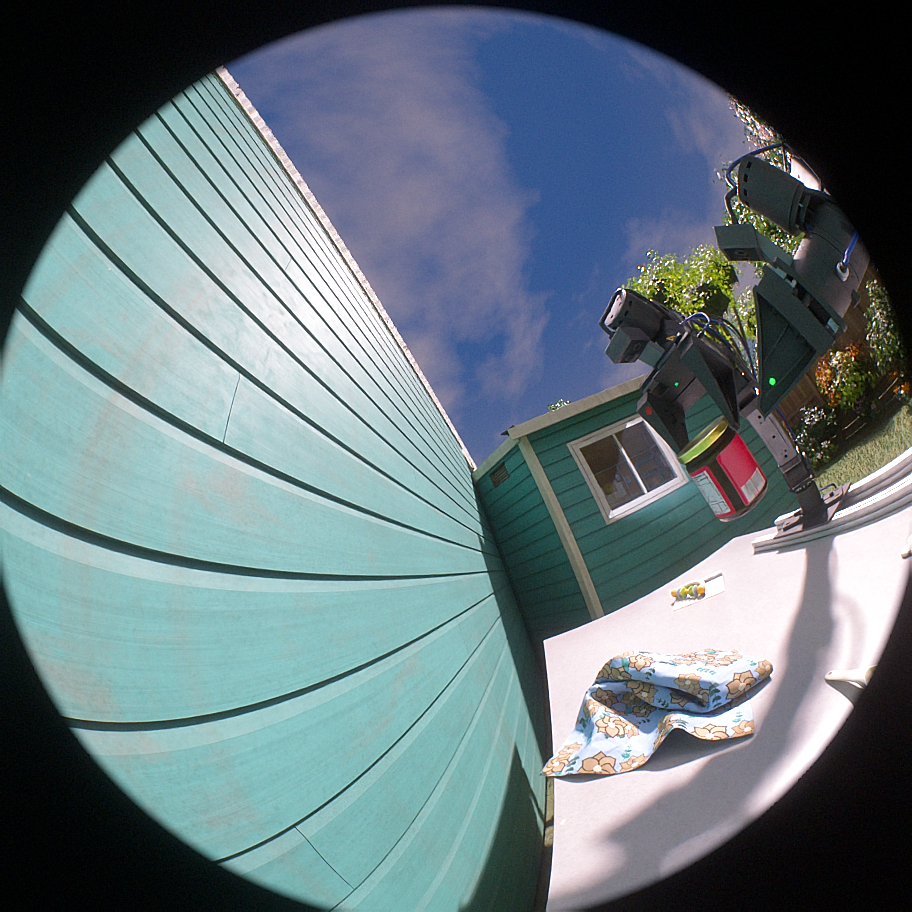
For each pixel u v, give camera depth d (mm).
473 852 113
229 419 222
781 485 1226
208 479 178
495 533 2383
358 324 846
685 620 377
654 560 1488
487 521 2484
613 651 436
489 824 196
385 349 1133
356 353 718
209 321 206
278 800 62
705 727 98
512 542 2197
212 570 153
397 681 298
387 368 1030
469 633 670
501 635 1031
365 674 257
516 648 1229
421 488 837
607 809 72
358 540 388
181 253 147
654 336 279
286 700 148
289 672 168
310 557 274
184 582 121
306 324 461
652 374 273
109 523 75
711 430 180
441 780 225
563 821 77
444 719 336
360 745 174
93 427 71
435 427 1666
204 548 151
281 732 118
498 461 2323
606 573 1568
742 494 159
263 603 184
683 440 250
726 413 174
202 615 123
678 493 1585
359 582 348
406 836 101
